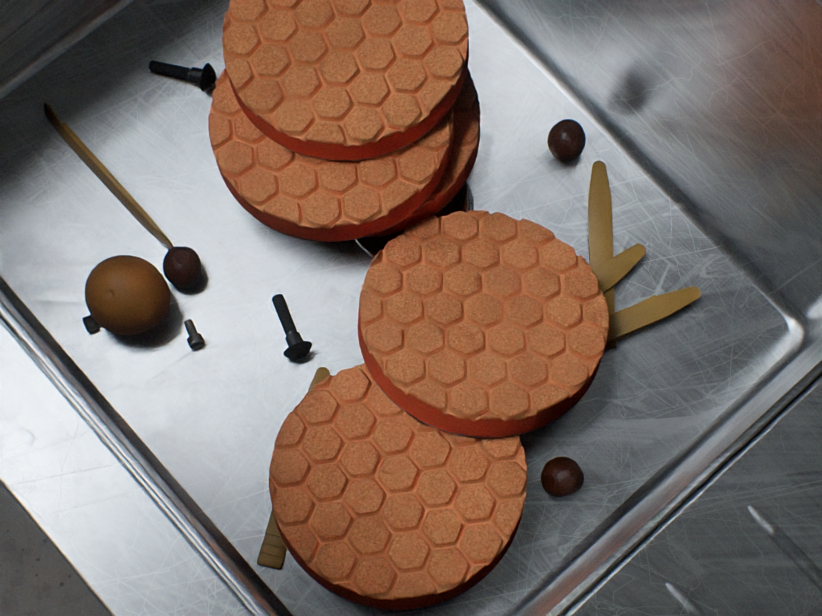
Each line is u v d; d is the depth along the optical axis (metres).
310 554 0.852
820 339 0.884
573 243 0.964
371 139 0.887
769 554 0.649
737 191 0.909
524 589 0.900
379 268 0.912
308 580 0.897
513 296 0.911
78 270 0.947
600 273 0.948
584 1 0.904
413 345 0.883
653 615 0.640
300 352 0.921
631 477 0.922
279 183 0.908
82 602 1.498
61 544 0.639
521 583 0.901
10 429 0.653
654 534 0.650
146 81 0.985
